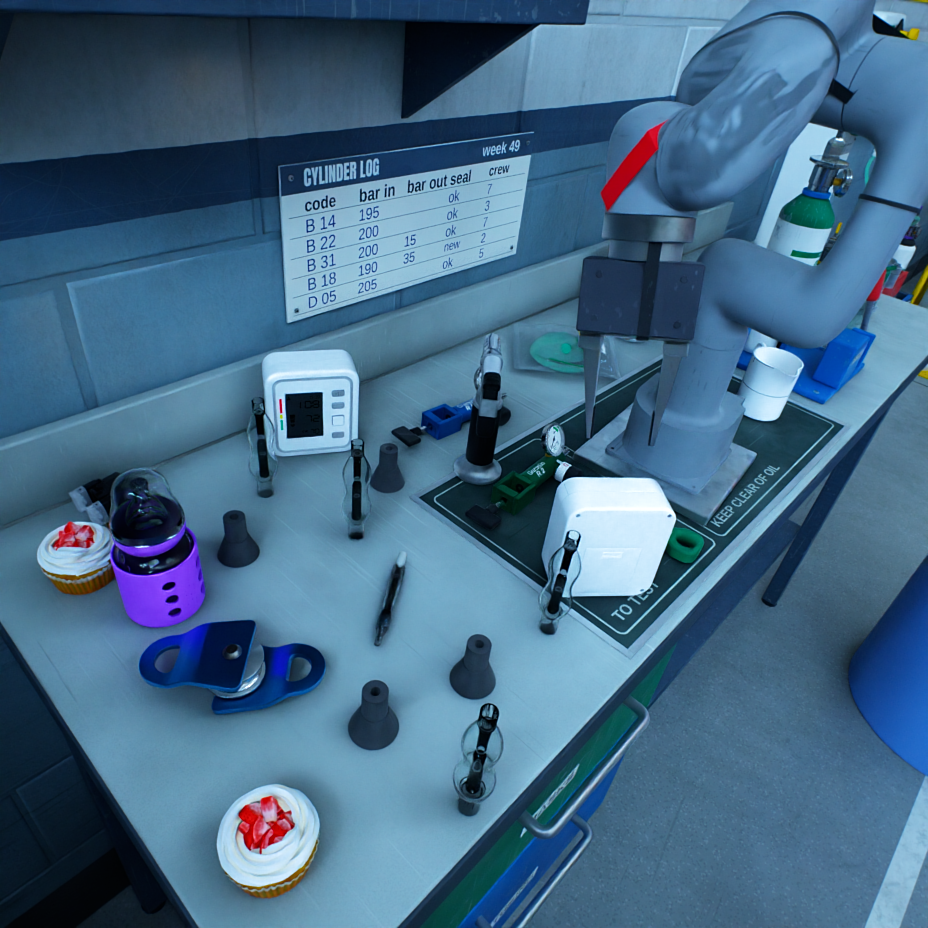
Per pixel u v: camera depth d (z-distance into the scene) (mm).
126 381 758
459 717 583
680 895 1333
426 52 786
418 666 620
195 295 768
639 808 1462
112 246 677
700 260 756
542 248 1218
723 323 762
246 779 523
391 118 845
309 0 497
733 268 721
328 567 704
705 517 810
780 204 1367
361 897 467
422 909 468
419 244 978
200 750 537
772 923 1310
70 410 728
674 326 585
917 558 2211
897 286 2572
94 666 587
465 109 926
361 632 643
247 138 726
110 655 597
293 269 840
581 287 598
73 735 538
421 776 539
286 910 457
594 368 634
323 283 885
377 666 615
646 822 1440
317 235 841
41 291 652
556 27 975
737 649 1835
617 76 1133
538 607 690
